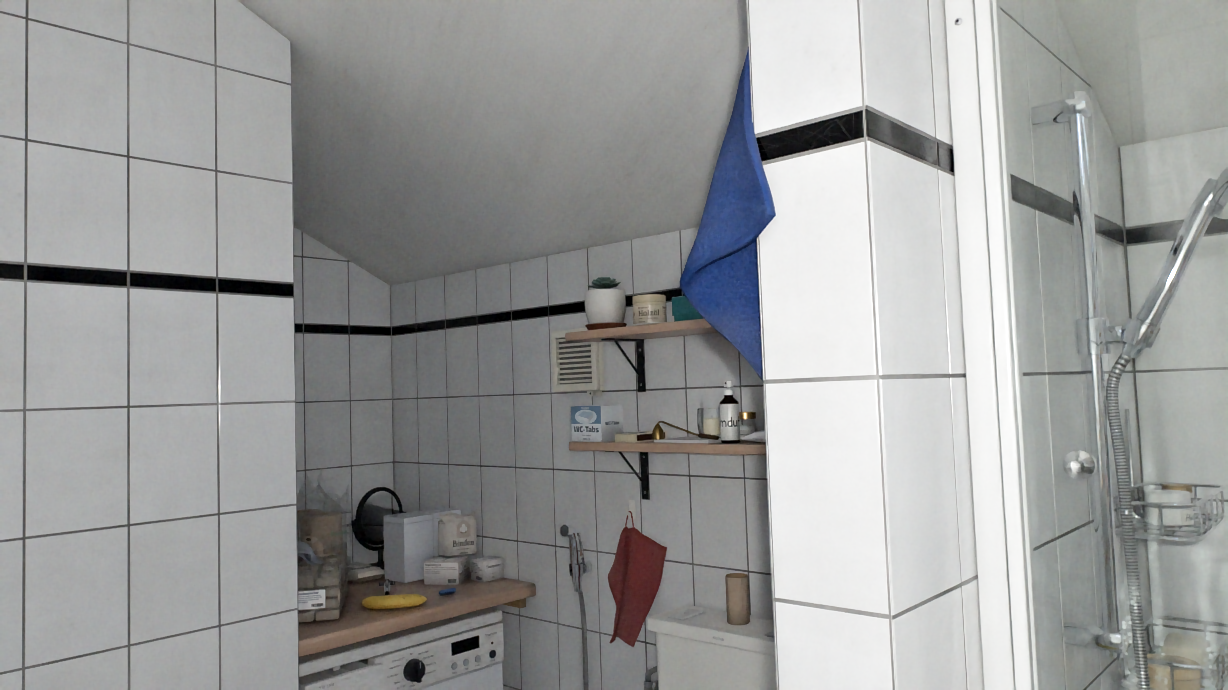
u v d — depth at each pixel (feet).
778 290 2.696
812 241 2.620
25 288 4.645
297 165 7.492
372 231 8.324
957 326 2.907
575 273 7.556
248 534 5.437
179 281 5.228
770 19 2.735
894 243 2.586
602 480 7.292
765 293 2.727
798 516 2.632
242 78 5.597
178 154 5.273
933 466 2.690
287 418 5.673
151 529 5.024
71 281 4.804
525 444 7.941
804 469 2.621
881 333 2.483
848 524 2.522
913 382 2.622
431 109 6.188
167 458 5.113
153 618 5.001
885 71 2.619
